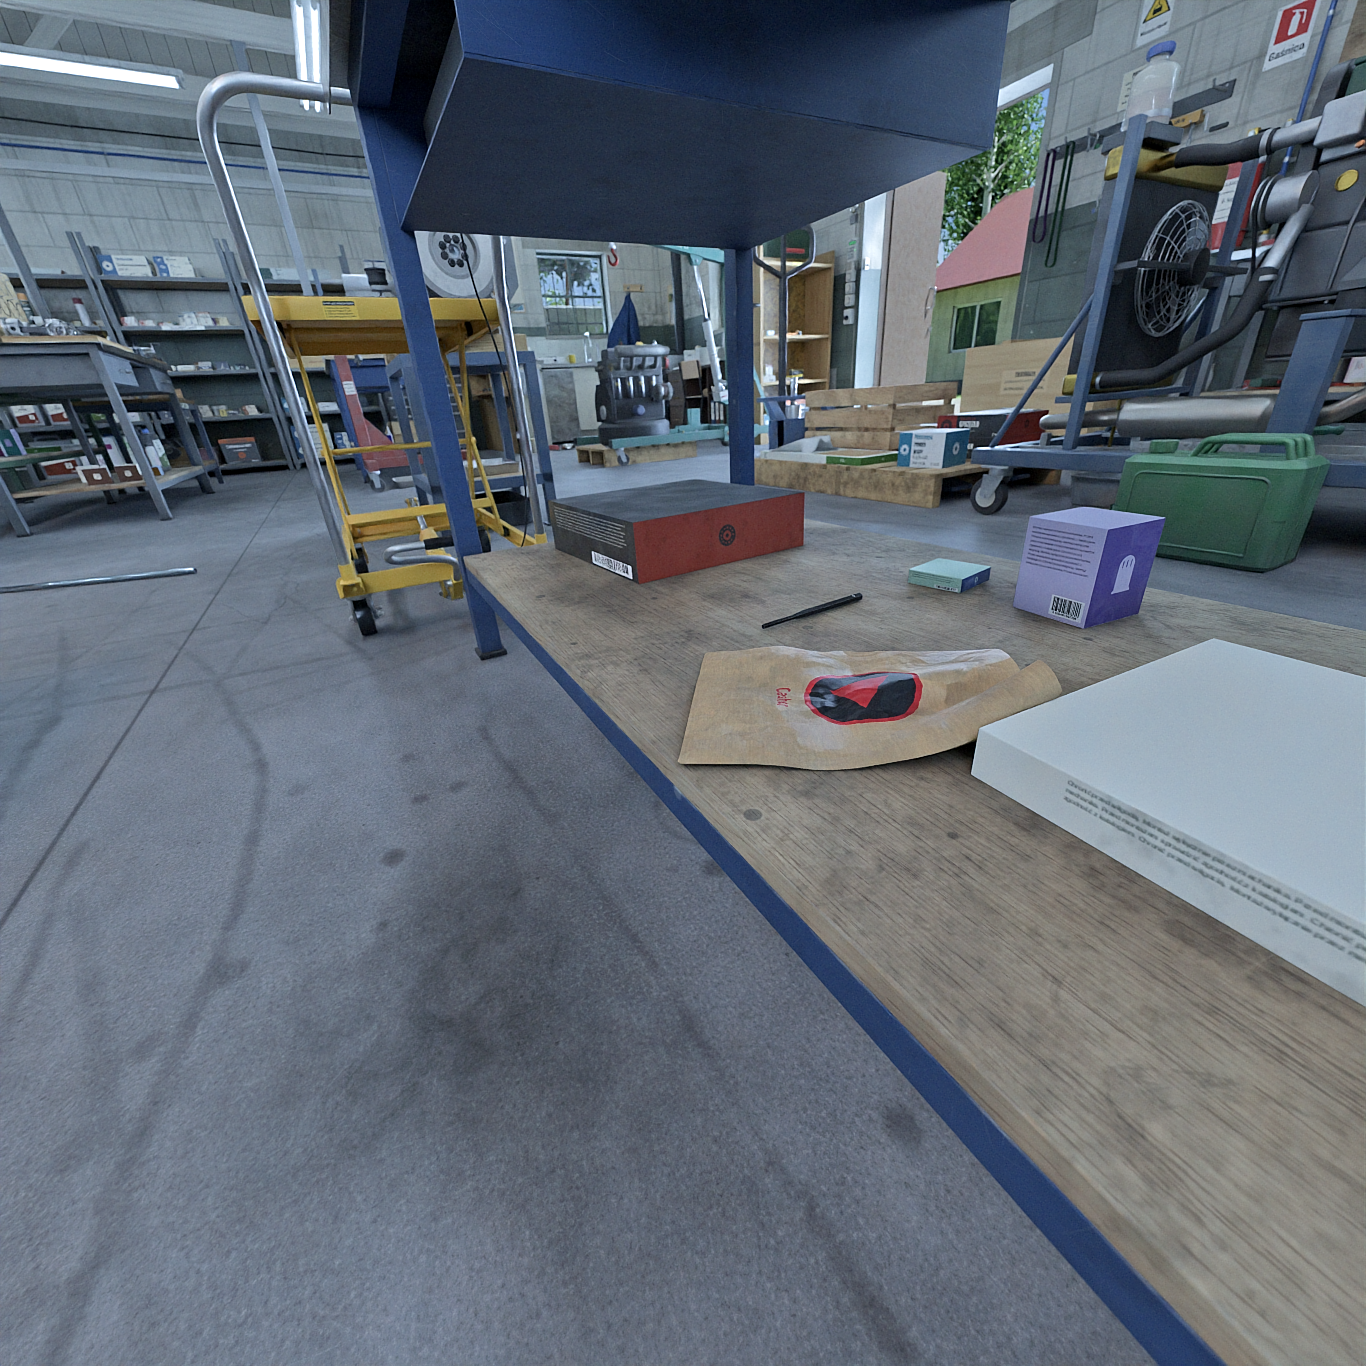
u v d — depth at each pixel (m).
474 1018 0.460
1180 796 0.292
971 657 0.489
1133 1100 0.203
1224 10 2.874
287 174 5.783
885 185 0.795
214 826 0.704
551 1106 0.399
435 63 0.772
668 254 7.490
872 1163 0.359
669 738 0.439
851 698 0.460
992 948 0.261
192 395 6.003
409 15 0.677
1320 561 1.356
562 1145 0.377
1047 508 2.079
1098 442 2.260
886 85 0.613
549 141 0.597
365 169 6.043
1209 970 0.245
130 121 5.195
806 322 5.593
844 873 0.306
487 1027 0.453
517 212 0.804
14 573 2.146
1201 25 2.953
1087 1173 0.186
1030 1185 0.207
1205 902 0.269
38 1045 0.462
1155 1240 0.170
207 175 5.529
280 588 1.715
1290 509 1.242
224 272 5.441
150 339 5.720
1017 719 0.367
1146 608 0.618
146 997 0.496
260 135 4.547
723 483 1.072
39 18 4.817
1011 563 0.797
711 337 4.759
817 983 0.469
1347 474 1.275
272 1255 0.336
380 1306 0.314
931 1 0.605
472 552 1.049
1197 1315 0.163
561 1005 0.466
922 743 0.387
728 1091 0.401
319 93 0.837
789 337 5.208
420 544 1.059
